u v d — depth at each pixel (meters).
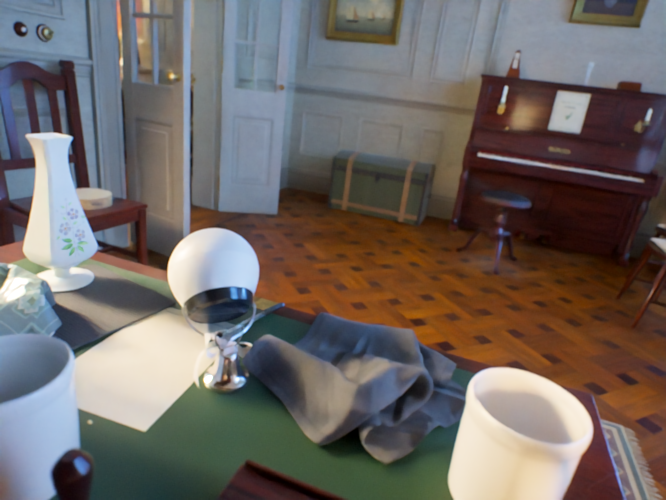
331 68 4.287
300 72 4.414
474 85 3.904
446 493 0.386
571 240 3.658
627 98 3.234
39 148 0.577
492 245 3.659
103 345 0.527
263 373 0.499
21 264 0.700
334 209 4.142
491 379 0.396
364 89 4.246
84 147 2.163
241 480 0.352
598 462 0.443
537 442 0.313
